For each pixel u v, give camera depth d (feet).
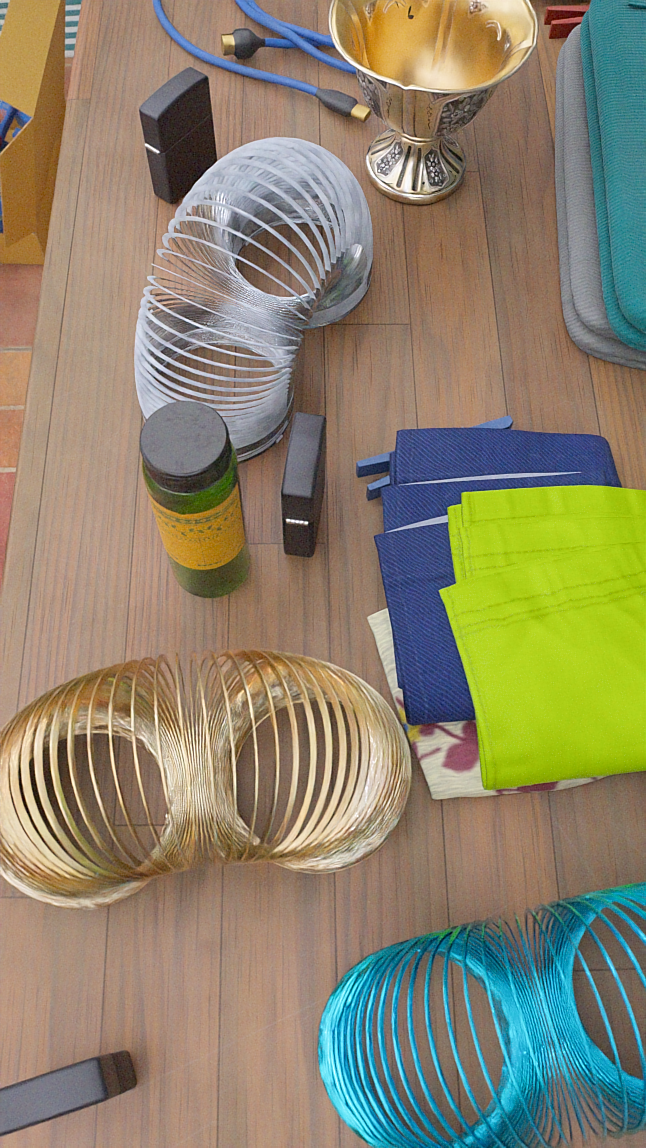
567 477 1.383
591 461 1.405
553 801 1.237
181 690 1.289
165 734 1.149
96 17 1.823
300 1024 1.127
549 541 1.300
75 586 1.347
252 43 1.735
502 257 1.596
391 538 1.324
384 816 1.082
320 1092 1.098
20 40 4.553
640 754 1.186
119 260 1.581
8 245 4.984
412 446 1.384
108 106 1.725
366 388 1.487
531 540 1.300
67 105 1.730
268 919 1.174
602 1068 1.021
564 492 1.346
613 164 1.465
